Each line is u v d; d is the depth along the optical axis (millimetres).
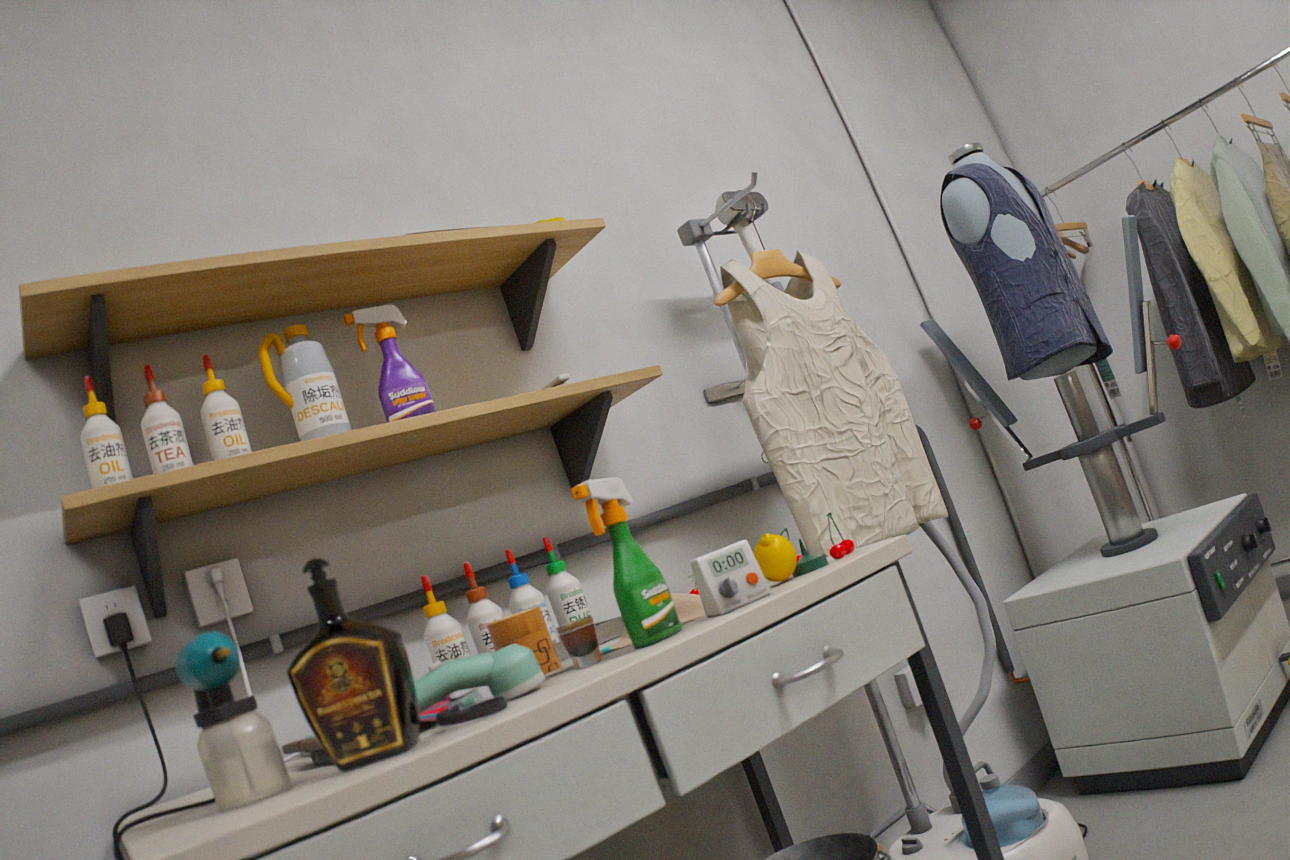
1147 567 1817
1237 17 2454
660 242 2074
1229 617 1816
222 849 733
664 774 1055
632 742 996
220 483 1216
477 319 1740
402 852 821
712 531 1888
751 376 1712
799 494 1599
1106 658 1926
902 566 2174
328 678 913
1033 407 2745
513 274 1743
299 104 1670
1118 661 1903
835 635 1212
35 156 1352
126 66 1490
